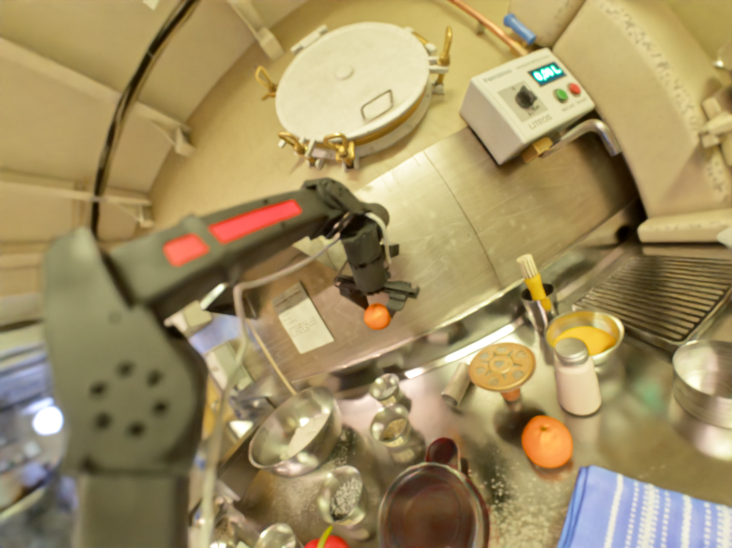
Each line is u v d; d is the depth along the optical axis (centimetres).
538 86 20.3
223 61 46.2
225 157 53.2
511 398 19.7
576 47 15.2
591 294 23.8
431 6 29.7
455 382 27.8
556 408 14.6
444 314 41.2
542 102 20.7
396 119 32.6
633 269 19.2
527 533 5.8
